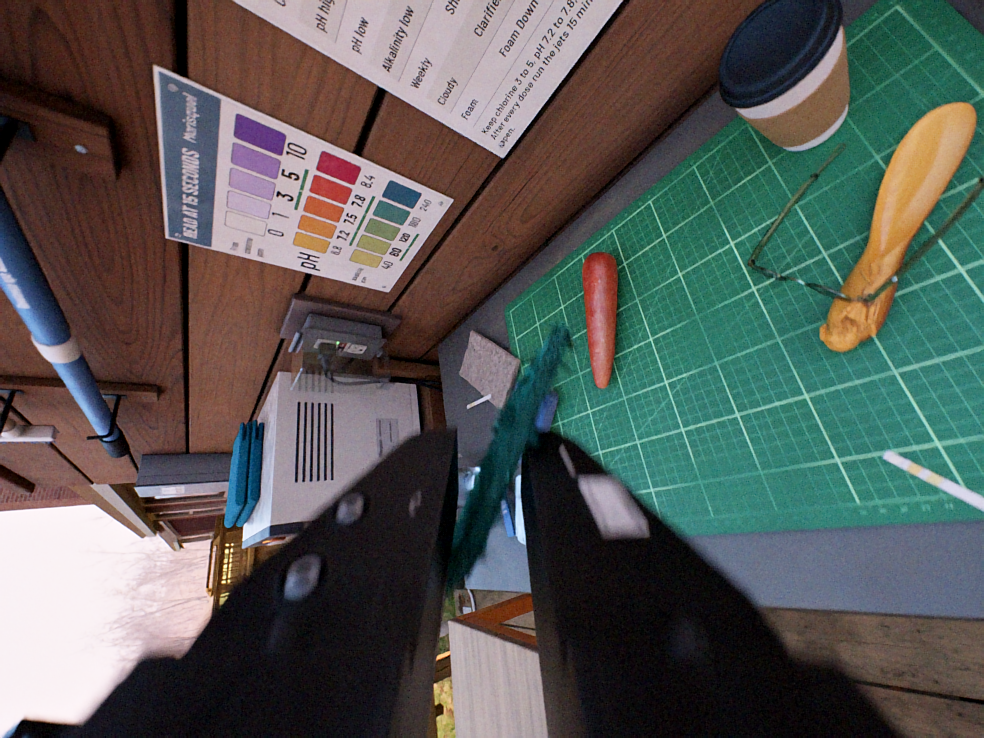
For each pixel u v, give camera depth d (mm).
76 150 324
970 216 232
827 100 254
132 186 379
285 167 384
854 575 258
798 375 292
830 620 903
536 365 120
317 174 397
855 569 258
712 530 329
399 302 643
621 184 450
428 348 818
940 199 242
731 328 334
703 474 340
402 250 522
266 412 778
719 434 333
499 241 539
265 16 275
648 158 424
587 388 455
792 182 308
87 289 500
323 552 70
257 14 273
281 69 308
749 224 331
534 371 116
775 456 298
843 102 265
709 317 350
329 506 82
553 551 70
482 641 542
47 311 424
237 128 342
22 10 254
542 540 73
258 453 749
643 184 426
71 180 364
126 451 915
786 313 302
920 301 245
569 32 314
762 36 242
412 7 283
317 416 706
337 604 60
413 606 59
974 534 220
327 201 429
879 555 250
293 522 617
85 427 921
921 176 248
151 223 422
